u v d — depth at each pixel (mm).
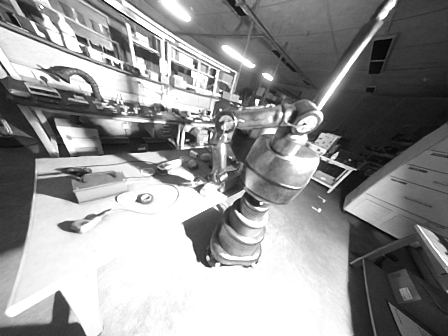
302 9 2845
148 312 934
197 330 928
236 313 1034
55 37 1577
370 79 5418
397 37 3149
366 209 2360
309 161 643
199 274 1150
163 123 2162
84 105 1634
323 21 3005
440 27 2873
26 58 1675
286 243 1658
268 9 3085
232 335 955
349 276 1564
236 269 1259
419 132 6238
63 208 593
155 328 896
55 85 1829
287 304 1172
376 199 2266
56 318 878
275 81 10117
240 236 1003
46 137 1495
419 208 2061
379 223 2312
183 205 754
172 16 5282
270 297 1170
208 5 3713
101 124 2237
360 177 4965
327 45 3755
